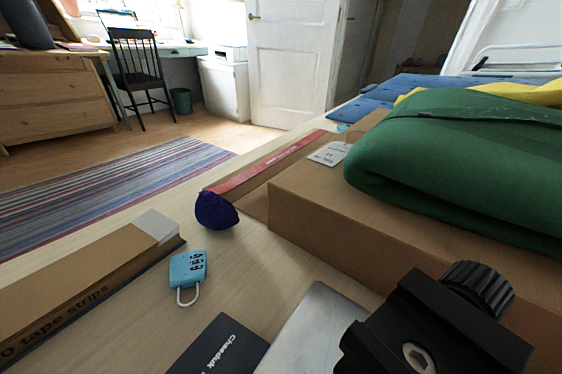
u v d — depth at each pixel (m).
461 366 0.059
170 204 0.332
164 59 3.256
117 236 0.257
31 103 2.196
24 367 0.191
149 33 2.529
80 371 0.186
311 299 0.181
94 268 0.227
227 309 0.216
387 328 0.064
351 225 0.215
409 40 3.417
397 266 0.208
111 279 0.225
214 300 0.222
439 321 0.063
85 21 2.617
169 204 0.332
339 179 0.264
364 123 0.408
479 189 0.178
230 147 2.525
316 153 0.312
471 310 0.063
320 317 0.171
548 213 0.165
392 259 0.207
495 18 1.782
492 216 0.183
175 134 2.746
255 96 2.870
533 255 0.188
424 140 0.212
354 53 3.208
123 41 2.573
